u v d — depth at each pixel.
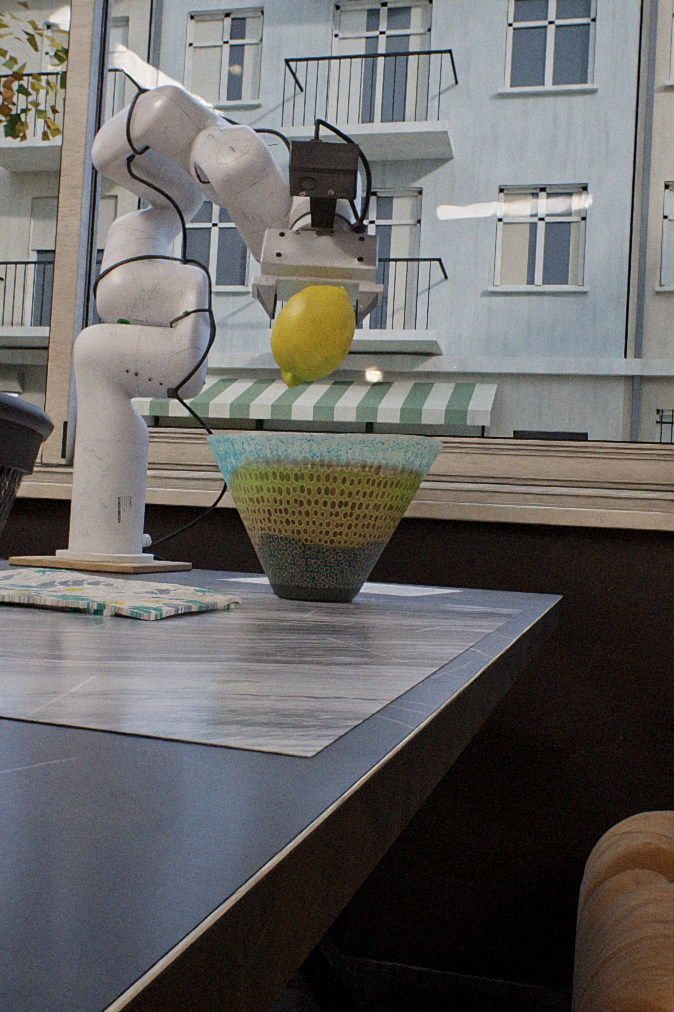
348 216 0.973
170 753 0.269
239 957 0.171
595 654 1.565
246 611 0.722
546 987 1.557
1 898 0.161
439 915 1.603
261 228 1.048
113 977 0.136
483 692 0.484
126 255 1.282
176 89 1.196
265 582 1.121
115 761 0.257
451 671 0.466
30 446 0.206
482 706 0.483
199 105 1.216
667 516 1.517
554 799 1.570
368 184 0.945
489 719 1.599
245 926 0.173
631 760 1.547
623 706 1.553
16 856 0.182
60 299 1.878
